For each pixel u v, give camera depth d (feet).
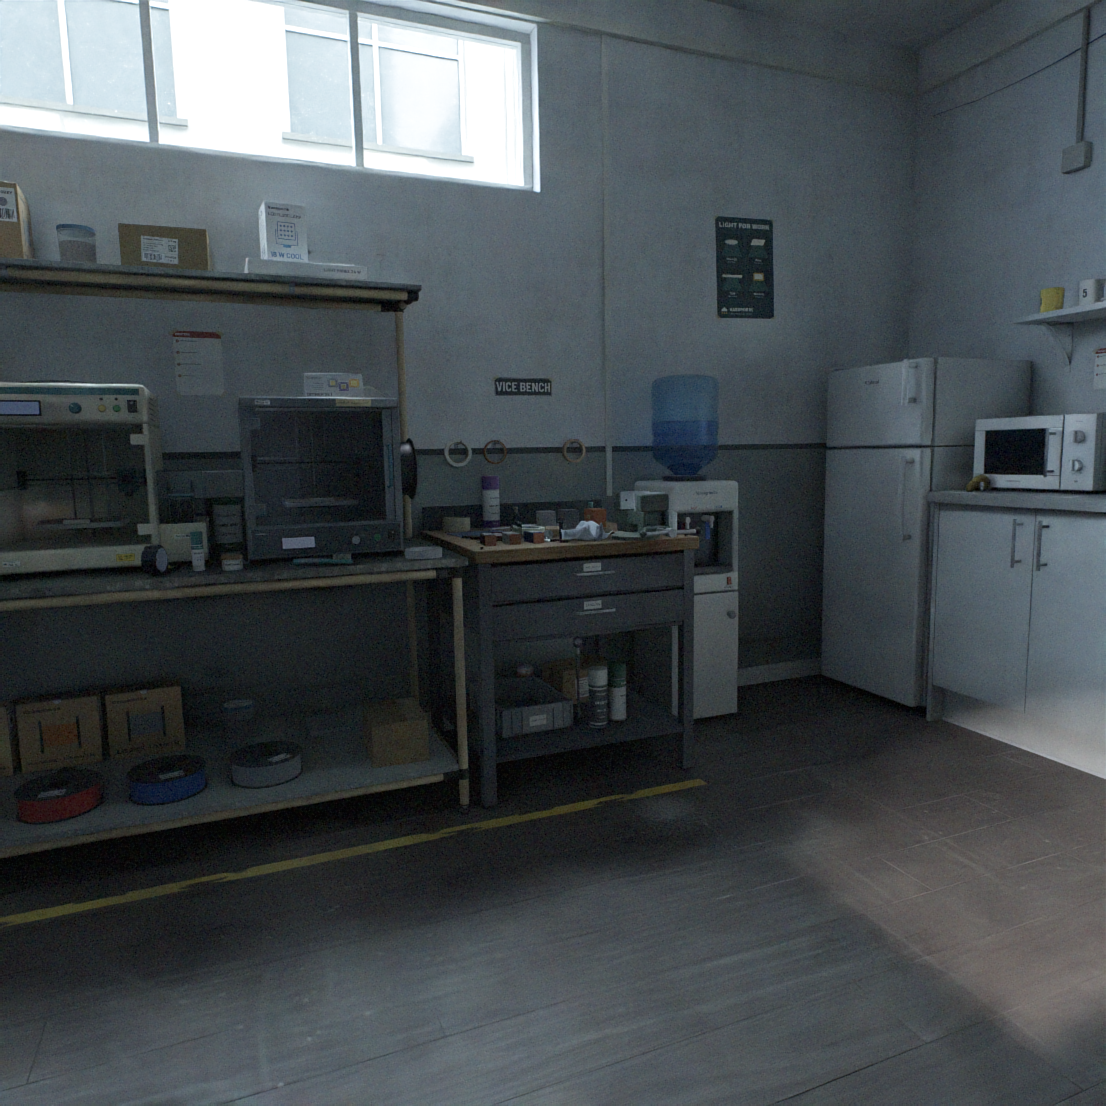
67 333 8.239
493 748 7.887
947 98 11.602
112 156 8.223
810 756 9.164
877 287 12.186
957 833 7.275
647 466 10.997
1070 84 9.941
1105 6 9.498
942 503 9.861
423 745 7.839
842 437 11.259
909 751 9.261
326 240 9.100
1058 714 8.625
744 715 10.625
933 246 11.992
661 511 8.103
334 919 6.094
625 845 7.162
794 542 12.103
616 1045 4.745
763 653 12.104
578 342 10.412
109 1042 4.844
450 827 7.570
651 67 10.389
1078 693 8.403
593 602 8.135
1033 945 5.624
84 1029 4.959
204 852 7.172
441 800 8.168
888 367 10.398
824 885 6.447
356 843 7.289
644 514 7.937
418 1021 4.977
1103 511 7.912
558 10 9.740
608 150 10.244
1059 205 10.167
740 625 11.885
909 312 12.479
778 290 11.507
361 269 8.331
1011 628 9.086
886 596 10.682
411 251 9.475
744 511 11.693
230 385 8.880
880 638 10.830
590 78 10.089
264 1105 4.351
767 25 10.975
